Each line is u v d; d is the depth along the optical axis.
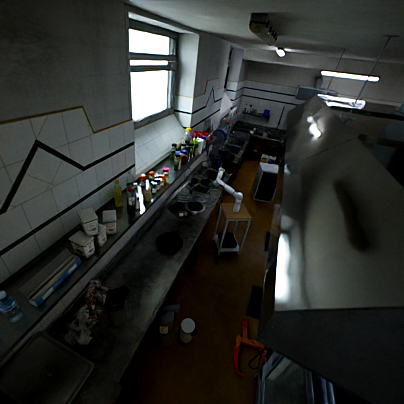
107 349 1.752
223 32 2.613
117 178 2.051
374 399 0.727
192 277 3.448
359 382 0.713
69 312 1.890
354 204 0.898
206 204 3.567
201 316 2.953
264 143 7.805
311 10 1.088
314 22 1.370
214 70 3.808
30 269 1.403
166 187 2.396
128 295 2.146
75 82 1.345
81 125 1.475
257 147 7.309
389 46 2.139
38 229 1.398
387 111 2.533
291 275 0.782
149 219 2.962
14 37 0.997
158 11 1.690
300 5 1.021
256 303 3.198
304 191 1.208
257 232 4.503
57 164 1.389
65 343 1.757
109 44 1.504
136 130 2.613
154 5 1.468
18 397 1.335
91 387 1.451
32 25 1.049
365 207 0.850
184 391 2.288
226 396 2.294
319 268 0.739
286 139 2.271
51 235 1.511
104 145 1.749
